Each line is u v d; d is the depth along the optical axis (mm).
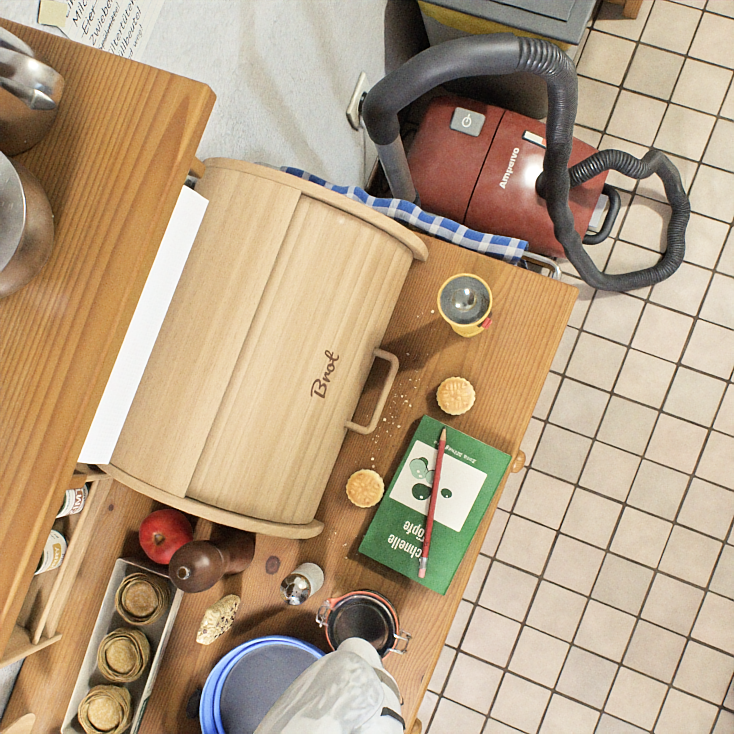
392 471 982
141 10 776
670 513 1745
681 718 1718
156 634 1015
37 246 482
